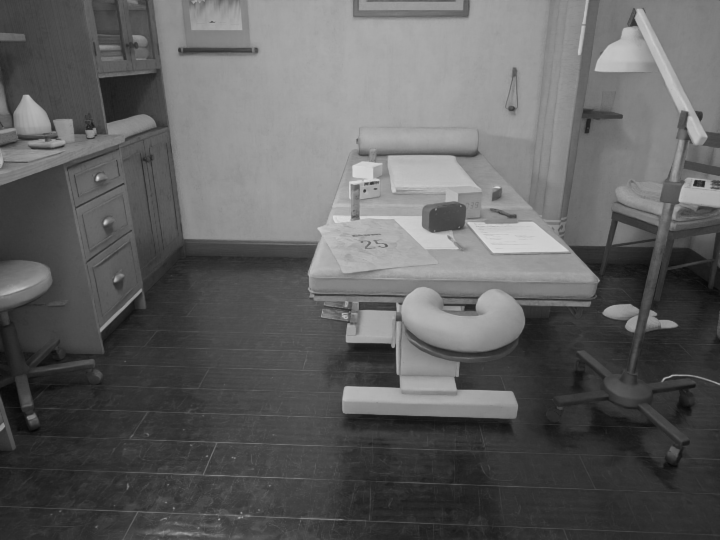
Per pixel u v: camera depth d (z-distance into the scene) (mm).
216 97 3127
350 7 2913
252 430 1889
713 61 2930
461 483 1660
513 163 3190
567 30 2565
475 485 1652
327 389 2119
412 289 1373
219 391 2105
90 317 2291
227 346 2426
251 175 3293
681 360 2324
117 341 2466
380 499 1600
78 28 2300
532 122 3096
